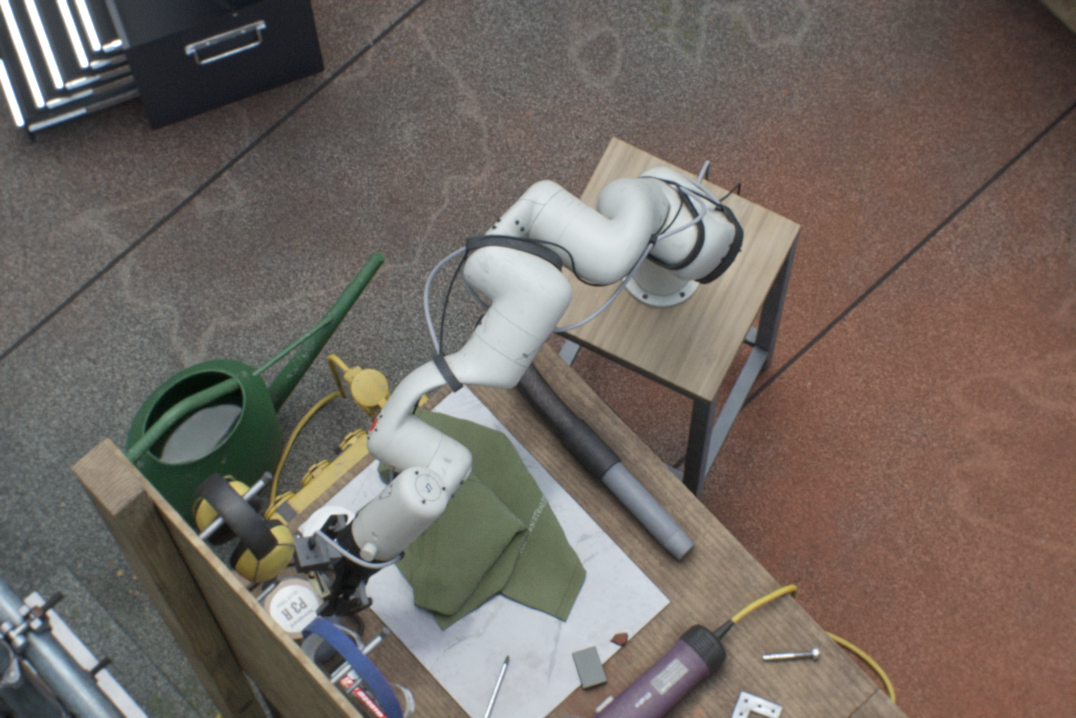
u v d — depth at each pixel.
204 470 4.959
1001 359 5.287
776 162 5.393
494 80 5.443
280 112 5.426
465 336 5.306
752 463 5.238
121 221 5.369
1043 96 5.424
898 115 5.417
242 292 5.332
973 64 5.443
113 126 5.421
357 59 5.457
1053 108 5.418
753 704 4.303
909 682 5.126
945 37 5.459
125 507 3.422
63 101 5.294
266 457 5.120
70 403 5.277
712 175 5.387
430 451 4.005
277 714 4.962
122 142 5.412
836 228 5.357
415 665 4.327
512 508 4.372
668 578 4.360
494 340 3.981
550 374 4.449
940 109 5.419
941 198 5.371
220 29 5.129
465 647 4.330
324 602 4.135
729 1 5.483
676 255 4.185
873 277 5.330
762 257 4.603
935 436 5.249
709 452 5.104
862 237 5.351
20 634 4.014
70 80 5.231
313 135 5.416
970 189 5.375
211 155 5.404
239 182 5.392
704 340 4.566
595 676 4.306
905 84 5.434
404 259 5.347
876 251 5.344
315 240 5.359
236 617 3.755
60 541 5.206
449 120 5.422
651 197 4.121
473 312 5.318
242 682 4.484
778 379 5.281
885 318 5.311
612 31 5.468
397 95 5.437
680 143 5.405
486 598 4.336
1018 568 5.180
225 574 3.466
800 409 5.265
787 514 5.211
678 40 5.462
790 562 5.187
